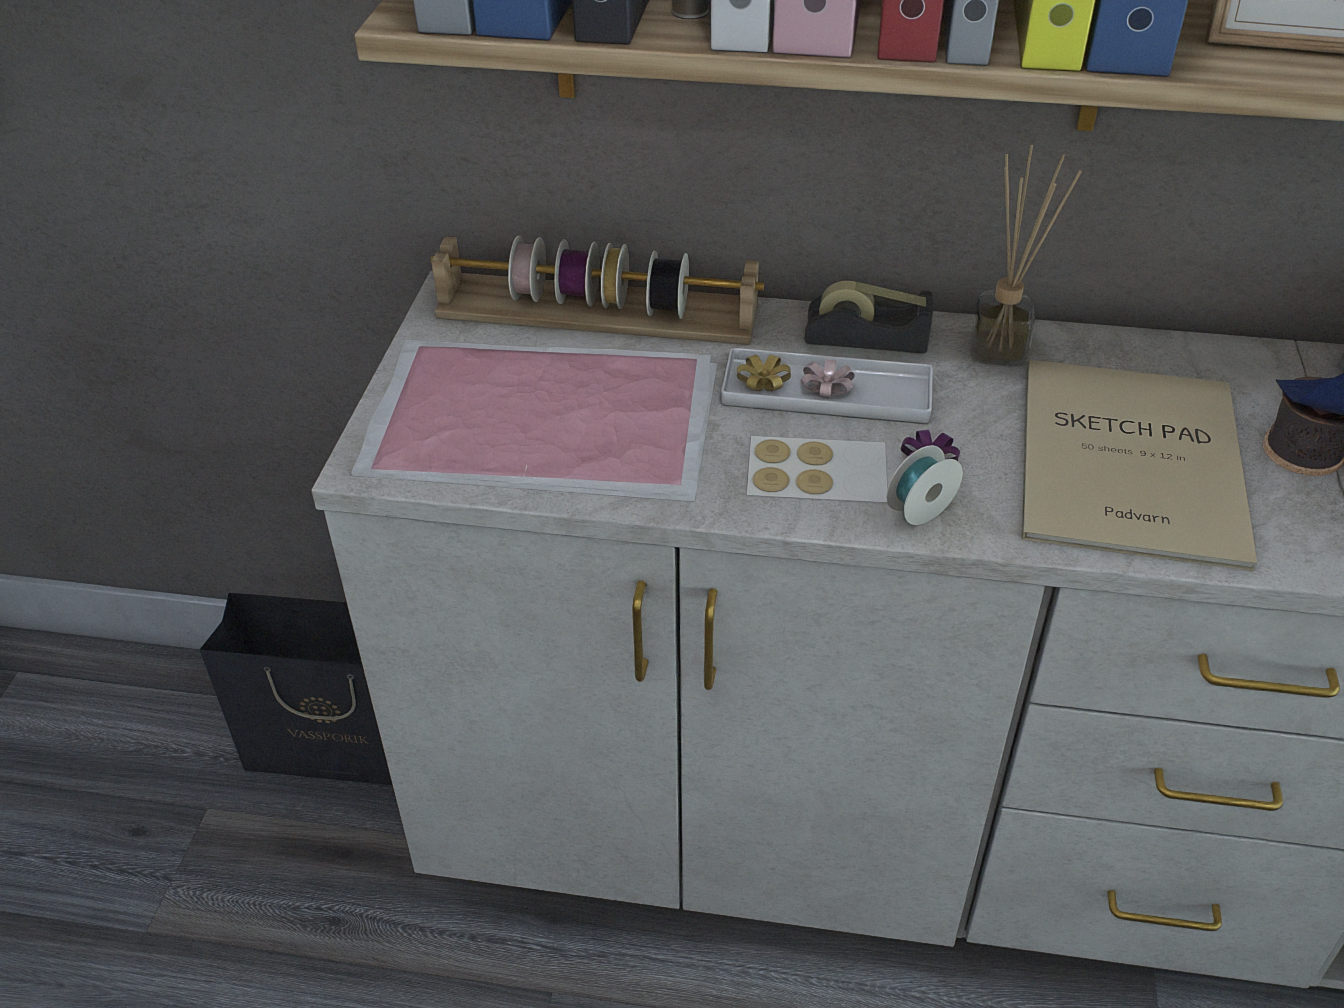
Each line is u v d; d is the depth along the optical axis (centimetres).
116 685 234.9
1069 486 142.1
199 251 183.1
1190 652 141.6
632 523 140.3
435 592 154.3
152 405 204.1
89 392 204.4
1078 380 155.9
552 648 157.7
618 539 142.1
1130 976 192.8
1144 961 182.0
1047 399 153.3
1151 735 151.3
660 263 162.4
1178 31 119.5
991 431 151.0
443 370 159.0
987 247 163.8
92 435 210.5
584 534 142.4
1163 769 154.9
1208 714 147.5
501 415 152.4
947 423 152.1
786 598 145.8
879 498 142.6
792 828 174.3
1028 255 163.6
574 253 164.8
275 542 220.6
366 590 156.0
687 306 168.0
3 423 211.9
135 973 194.4
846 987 191.9
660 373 158.2
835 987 191.9
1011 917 180.0
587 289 163.8
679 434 149.7
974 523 139.7
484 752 173.8
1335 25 124.5
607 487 143.7
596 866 187.8
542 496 143.4
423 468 145.7
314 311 187.0
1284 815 157.0
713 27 126.0
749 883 184.5
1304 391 144.5
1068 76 122.9
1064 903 175.9
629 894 191.3
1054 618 141.4
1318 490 143.1
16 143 176.0
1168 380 155.8
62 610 239.7
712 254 170.6
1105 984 191.9
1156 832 162.9
